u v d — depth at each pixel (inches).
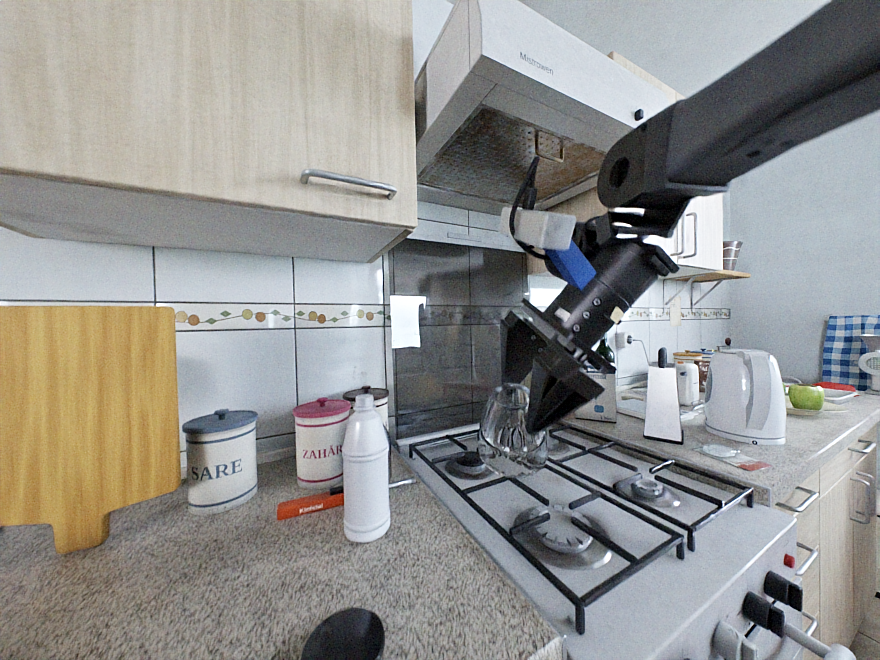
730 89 6.81
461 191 32.22
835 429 31.50
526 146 24.39
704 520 17.38
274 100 16.46
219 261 25.54
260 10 16.13
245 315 26.40
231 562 15.33
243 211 16.89
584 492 22.84
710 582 14.79
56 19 12.71
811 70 5.52
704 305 65.52
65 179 13.09
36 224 18.18
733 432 29.19
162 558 15.70
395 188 18.36
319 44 17.51
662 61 44.59
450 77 18.52
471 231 37.36
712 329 67.27
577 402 11.68
